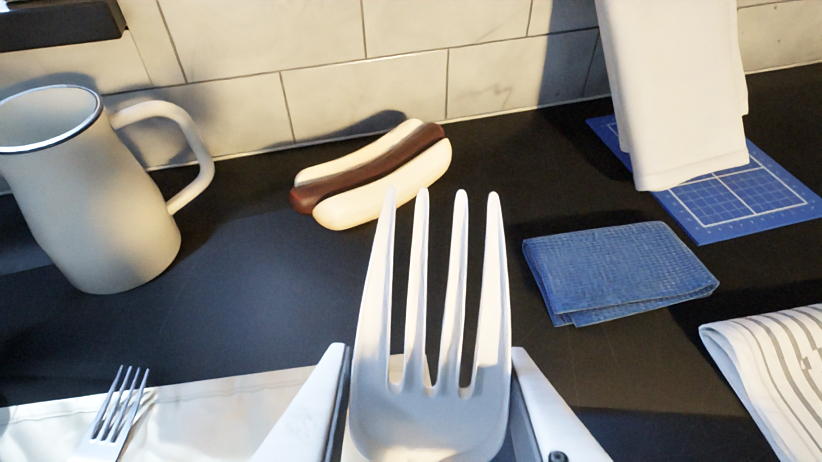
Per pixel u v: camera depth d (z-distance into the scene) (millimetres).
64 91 337
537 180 460
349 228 422
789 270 384
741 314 358
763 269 385
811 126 510
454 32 458
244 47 420
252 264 396
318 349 344
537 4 459
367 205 393
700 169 413
